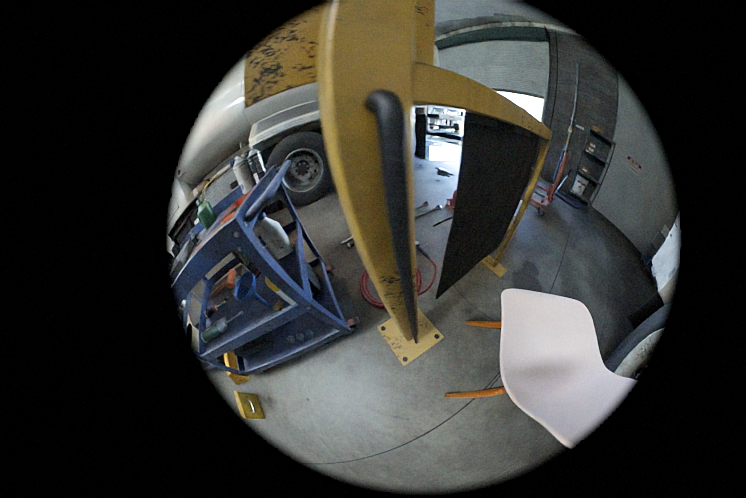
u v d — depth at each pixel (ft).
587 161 5.867
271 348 1.411
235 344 0.560
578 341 0.913
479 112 0.548
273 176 1.328
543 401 0.473
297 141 3.928
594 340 0.760
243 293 0.847
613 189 4.694
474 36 4.633
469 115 0.714
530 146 1.518
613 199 4.944
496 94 0.510
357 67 0.190
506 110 0.625
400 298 1.031
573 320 1.131
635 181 2.708
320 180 5.647
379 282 0.769
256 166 1.072
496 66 6.514
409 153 0.453
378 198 0.485
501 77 7.054
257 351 1.219
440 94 0.391
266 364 1.051
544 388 0.659
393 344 2.331
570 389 0.487
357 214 0.467
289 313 1.095
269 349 1.378
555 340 1.074
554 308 1.326
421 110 6.545
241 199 0.894
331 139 0.296
